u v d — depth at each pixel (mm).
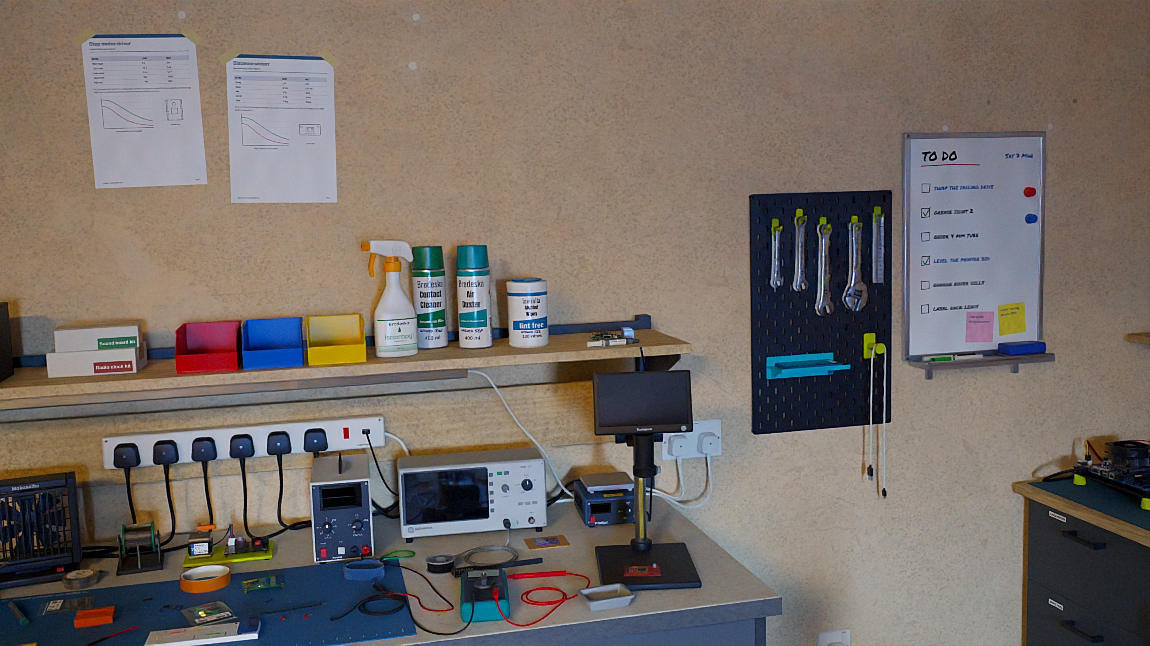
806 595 2575
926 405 2603
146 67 2097
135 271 2131
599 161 2341
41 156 2068
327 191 2205
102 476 2117
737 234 2437
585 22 2302
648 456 1823
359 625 1678
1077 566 2505
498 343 2189
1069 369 2694
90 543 2162
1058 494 2549
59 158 2076
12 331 2087
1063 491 2573
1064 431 2709
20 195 2066
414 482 2060
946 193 2544
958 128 2548
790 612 2569
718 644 1766
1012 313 2621
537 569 1914
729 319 2454
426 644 1611
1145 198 2698
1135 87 2657
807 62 2437
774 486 2525
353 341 2131
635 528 1957
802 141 2453
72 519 1937
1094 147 2646
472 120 2264
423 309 2120
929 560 2650
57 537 1930
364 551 1961
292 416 2196
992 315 2608
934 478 2630
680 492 2468
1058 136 2617
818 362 2454
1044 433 2695
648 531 2112
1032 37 2572
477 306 2102
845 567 2594
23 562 1911
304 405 2199
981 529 2678
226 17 2124
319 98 2182
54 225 2086
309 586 1857
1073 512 2459
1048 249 2643
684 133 2382
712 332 2447
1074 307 2679
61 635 1674
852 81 2469
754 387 2472
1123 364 2732
